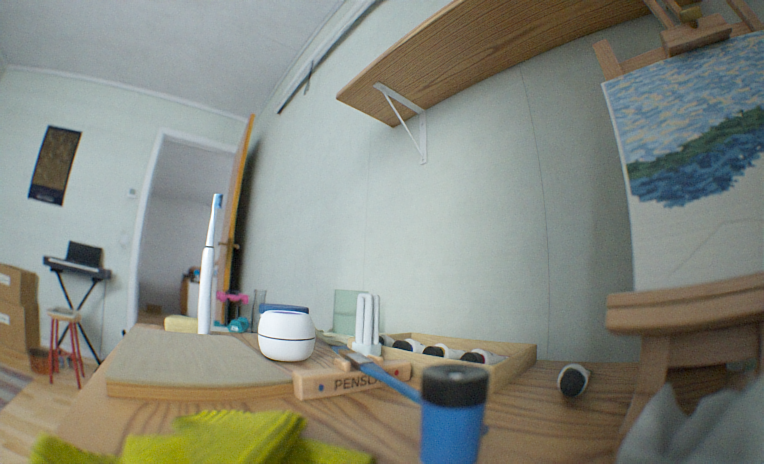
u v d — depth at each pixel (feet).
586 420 0.526
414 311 2.154
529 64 1.624
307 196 4.074
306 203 4.061
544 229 1.468
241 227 7.653
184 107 7.517
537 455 0.432
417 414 0.730
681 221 0.445
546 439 0.490
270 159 6.206
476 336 1.702
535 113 1.578
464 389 0.451
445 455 0.430
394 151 2.651
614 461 0.303
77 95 4.727
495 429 0.593
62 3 2.081
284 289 4.271
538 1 1.149
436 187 2.177
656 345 0.453
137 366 0.569
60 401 2.176
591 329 1.156
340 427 0.626
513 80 1.723
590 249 1.236
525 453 0.451
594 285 1.189
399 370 1.046
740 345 0.237
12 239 3.017
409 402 0.829
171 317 1.322
